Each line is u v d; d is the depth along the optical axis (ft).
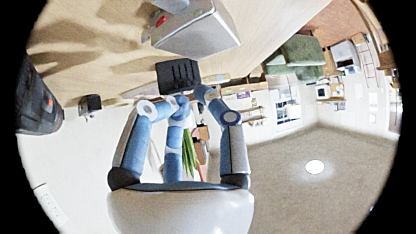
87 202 0.469
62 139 0.478
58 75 0.188
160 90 0.489
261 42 0.454
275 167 6.751
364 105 3.437
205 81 0.997
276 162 7.299
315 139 8.060
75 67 0.231
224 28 0.190
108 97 0.811
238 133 0.276
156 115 0.273
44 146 0.235
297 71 5.530
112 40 0.228
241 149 0.247
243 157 0.235
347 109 5.586
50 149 0.301
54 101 0.206
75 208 0.278
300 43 3.710
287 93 10.136
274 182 5.333
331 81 6.798
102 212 0.569
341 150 4.582
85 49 0.192
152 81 0.769
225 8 0.216
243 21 0.293
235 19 0.281
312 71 4.326
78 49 0.171
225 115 0.317
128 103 1.064
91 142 0.852
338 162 3.854
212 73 0.921
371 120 2.594
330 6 1.495
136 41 0.285
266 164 7.500
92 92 0.545
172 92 0.502
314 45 3.650
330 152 5.236
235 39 0.241
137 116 0.228
